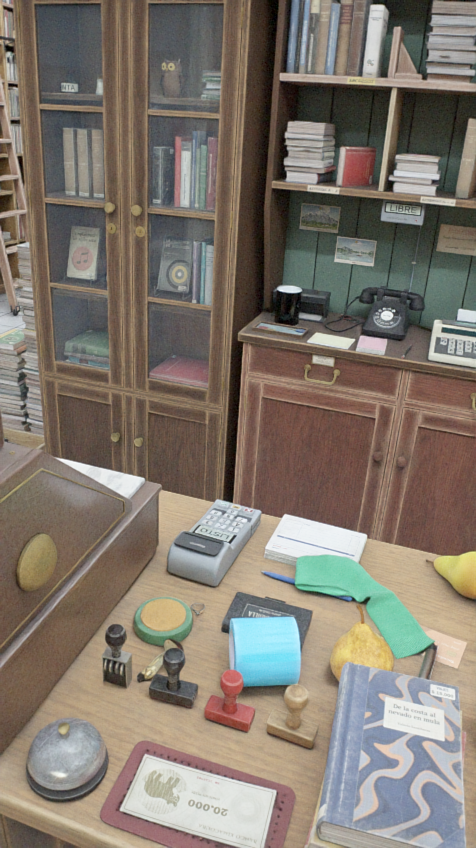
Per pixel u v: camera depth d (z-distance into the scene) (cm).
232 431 248.5
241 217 210.1
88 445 265.7
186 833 62.6
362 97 214.7
